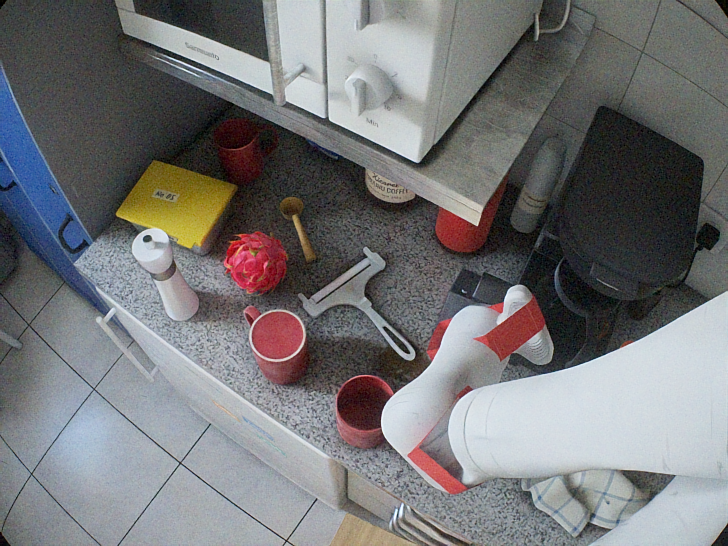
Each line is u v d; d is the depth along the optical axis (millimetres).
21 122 719
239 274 885
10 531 1420
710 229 798
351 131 601
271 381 848
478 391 401
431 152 588
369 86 480
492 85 647
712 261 870
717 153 712
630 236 608
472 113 621
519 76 659
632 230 612
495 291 622
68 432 1655
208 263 954
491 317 585
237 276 885
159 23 617
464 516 751
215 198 942
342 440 808
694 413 199
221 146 1025
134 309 906
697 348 207
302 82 562
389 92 494
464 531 740
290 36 517
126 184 997
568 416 284
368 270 941
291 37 517
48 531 1463
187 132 1082
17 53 613
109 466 1609
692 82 657
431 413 443
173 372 1196
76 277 1553
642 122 772
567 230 614
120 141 924
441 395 454
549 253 912
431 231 996
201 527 1533
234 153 966
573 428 278
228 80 643
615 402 250
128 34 675
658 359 230
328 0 454
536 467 323
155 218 920
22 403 1691
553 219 846
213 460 1643
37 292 1916
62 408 1696
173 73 693
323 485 1183
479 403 381
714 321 202
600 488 727
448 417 447
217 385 927
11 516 1459
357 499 1374
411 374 861
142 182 959
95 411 1700
